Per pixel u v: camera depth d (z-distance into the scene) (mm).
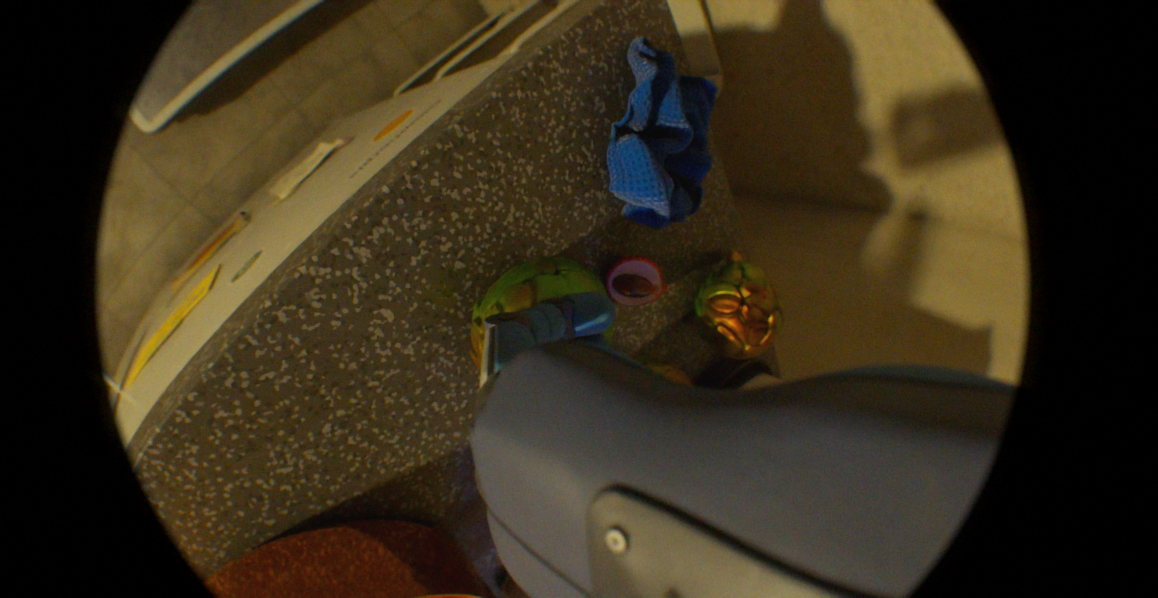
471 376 224
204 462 150
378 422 197
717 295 304
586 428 54
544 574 62
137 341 441
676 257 312
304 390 171
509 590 283
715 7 658
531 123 206
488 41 768
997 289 532
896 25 484
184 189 747
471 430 73
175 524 144
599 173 243
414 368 202
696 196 275
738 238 363
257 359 156
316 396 175
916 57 496
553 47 202
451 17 989
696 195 275
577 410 56
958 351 520
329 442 184
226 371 149
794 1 563
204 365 147
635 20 228
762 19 621
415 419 210
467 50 674
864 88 591
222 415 152
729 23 665
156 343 304
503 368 73
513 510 64
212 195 784
